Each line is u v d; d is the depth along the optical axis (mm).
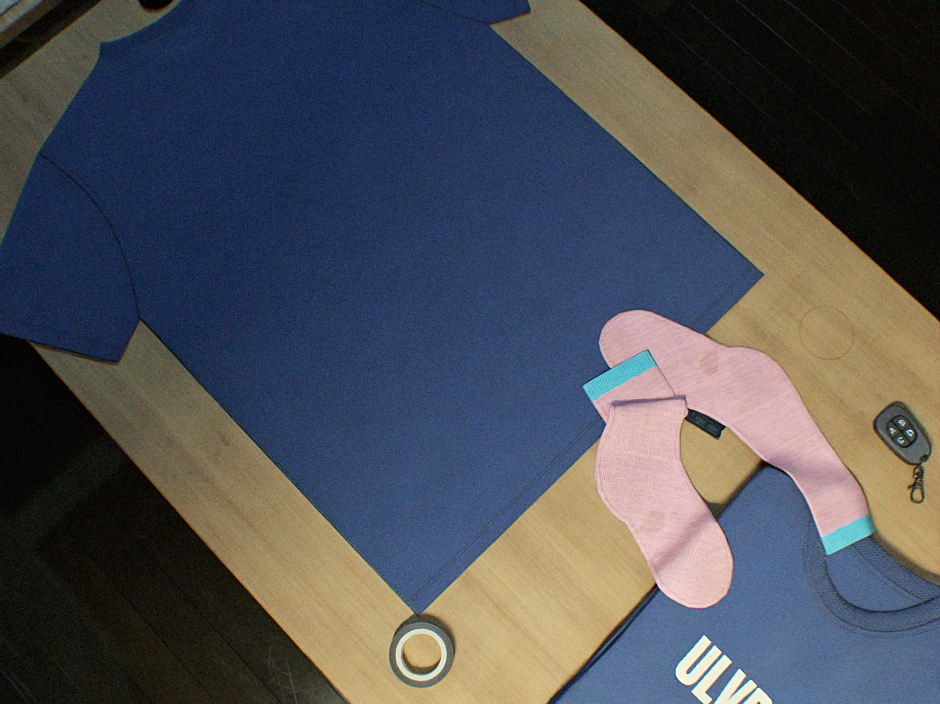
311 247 917
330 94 957
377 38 974
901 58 1856
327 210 927
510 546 858
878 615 821
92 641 1560
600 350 899
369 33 975
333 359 891
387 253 918
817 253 932
